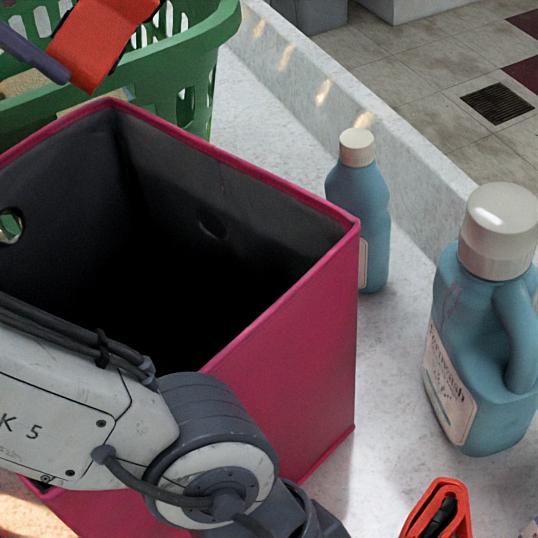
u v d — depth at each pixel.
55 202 0.598
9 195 0.556
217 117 1.043
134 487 0.254
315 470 0.584
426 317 0.720
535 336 0.476
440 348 0.569
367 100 0.911
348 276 0.466
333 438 0.584
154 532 0.396
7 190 0.553
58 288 0.634
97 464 0.258
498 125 2.309
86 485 0.259
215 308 0.672
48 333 0.262
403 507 0.544
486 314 0.516
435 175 0.789
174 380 0.314
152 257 0.715
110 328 0.711
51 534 0.528
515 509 0.522
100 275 0.673
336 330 0.479
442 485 0.514
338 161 0.671
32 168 0.567
